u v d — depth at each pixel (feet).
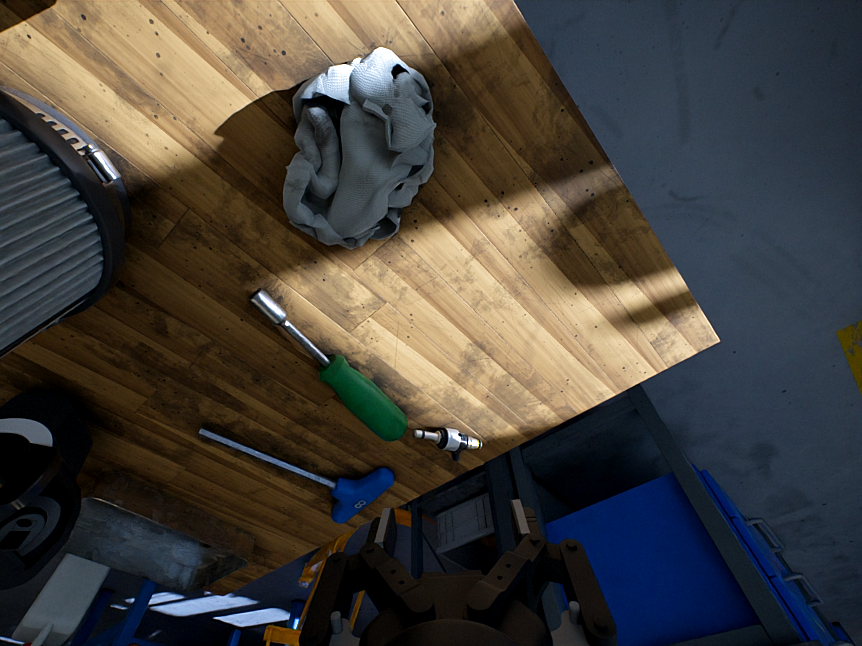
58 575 6.680
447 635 0.475
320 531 1.690
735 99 3.276
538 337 1.094
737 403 5.363
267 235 0.918
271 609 9.303
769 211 3.826
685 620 3.307
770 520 7.086
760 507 6.845
